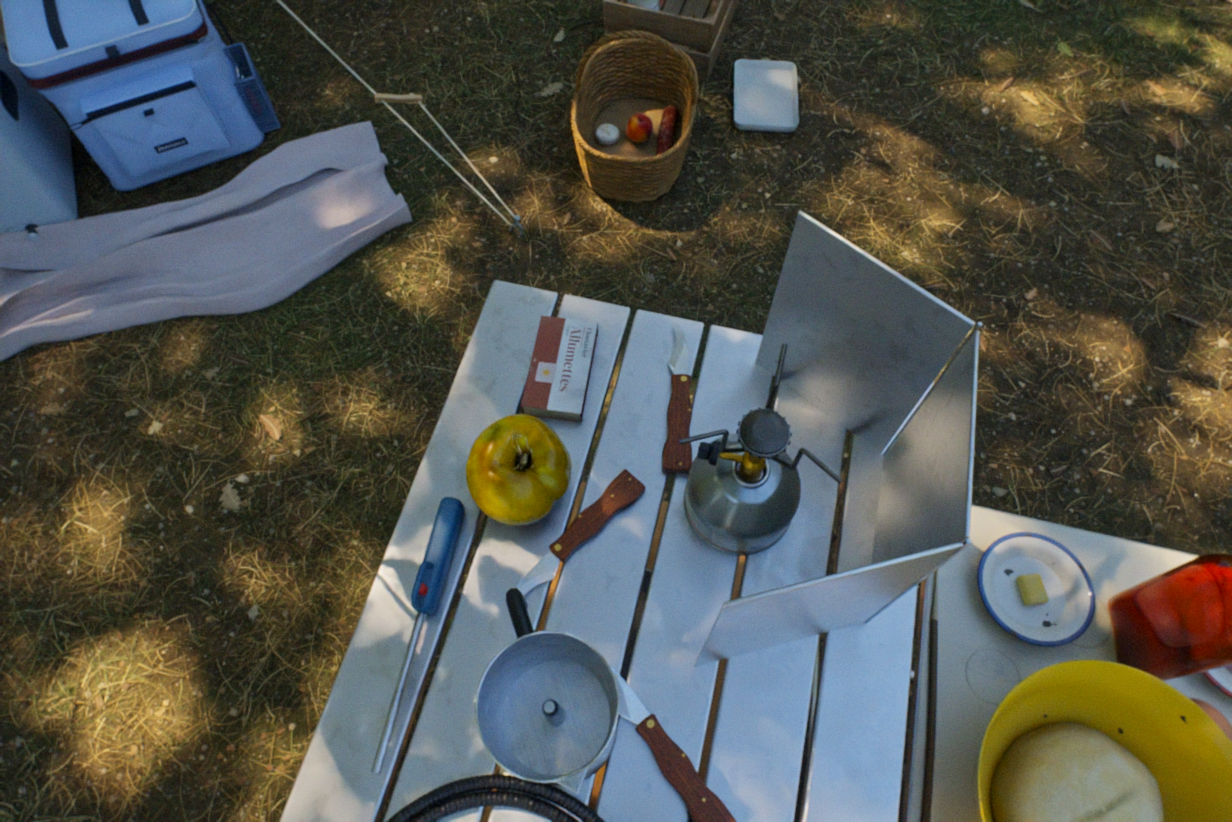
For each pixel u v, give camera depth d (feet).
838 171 6.604
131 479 5.343
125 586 5.002
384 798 2.163
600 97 6.791
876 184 6.541
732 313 5.954
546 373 2.680
